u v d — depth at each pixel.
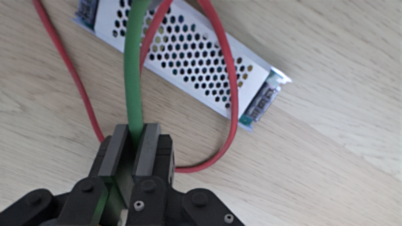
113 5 0.167
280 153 0.247
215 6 0.176
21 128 0.259
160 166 0.089
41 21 0.189
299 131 0.230
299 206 0.290
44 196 0.078
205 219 0.067
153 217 0.069
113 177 0.084
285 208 0.294
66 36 0.198
